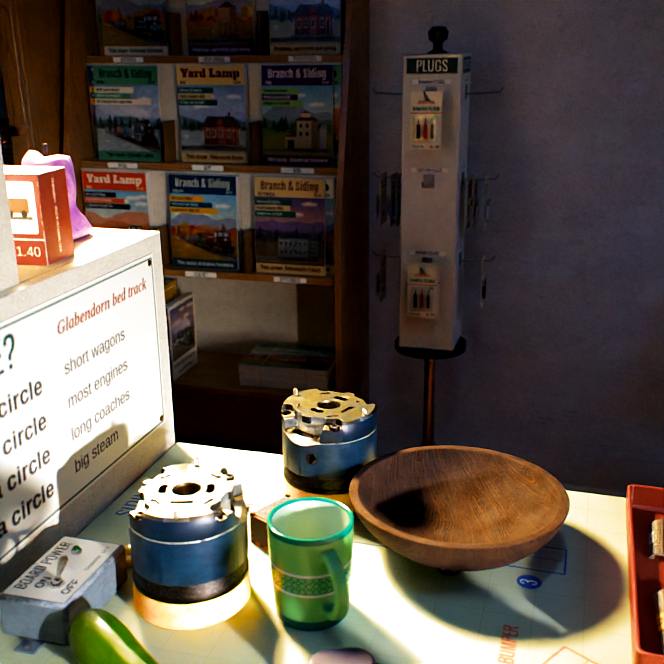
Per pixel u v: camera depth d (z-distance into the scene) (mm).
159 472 1263
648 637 900
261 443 3051
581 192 2528
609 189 2504
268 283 2864
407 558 1005
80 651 842
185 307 2776
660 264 2524
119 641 834
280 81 2500
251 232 2576
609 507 1152
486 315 2713
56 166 1100
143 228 2671
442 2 2487
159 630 925
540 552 1053
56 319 1032
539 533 960
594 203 2526
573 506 1155
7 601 907
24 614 906
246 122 2576
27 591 913
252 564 1036
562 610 947
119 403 1185
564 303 2634
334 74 2459
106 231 1265
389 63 2577
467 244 2665
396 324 2806
